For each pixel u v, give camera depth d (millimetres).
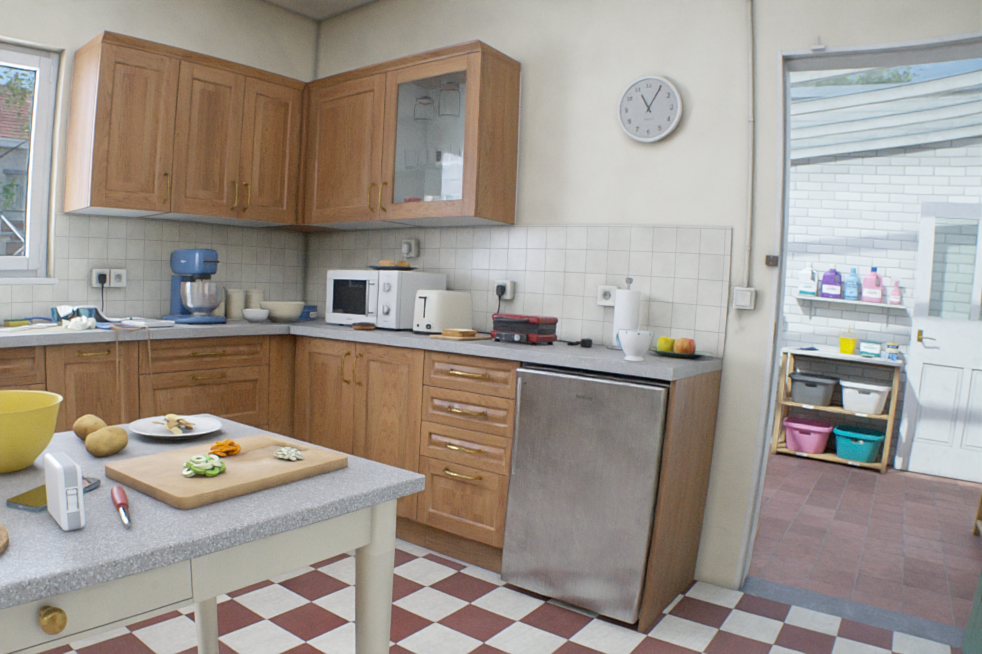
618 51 2547
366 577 1157
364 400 2889
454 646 2039
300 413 3180
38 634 697
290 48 3577
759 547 2918
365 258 3599
